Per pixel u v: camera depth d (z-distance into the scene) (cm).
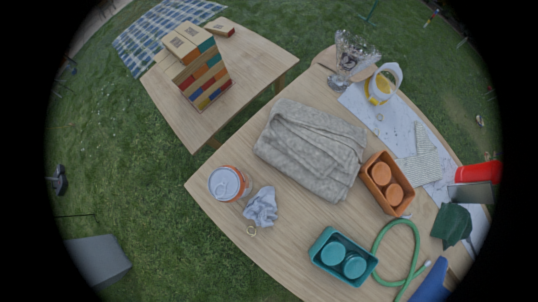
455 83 112.7
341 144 32.2
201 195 34.6
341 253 27.7
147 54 125.2
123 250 81.5
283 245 31.7
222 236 84.9
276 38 121.6
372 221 32.2
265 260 30.9
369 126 37.6
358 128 36.5
